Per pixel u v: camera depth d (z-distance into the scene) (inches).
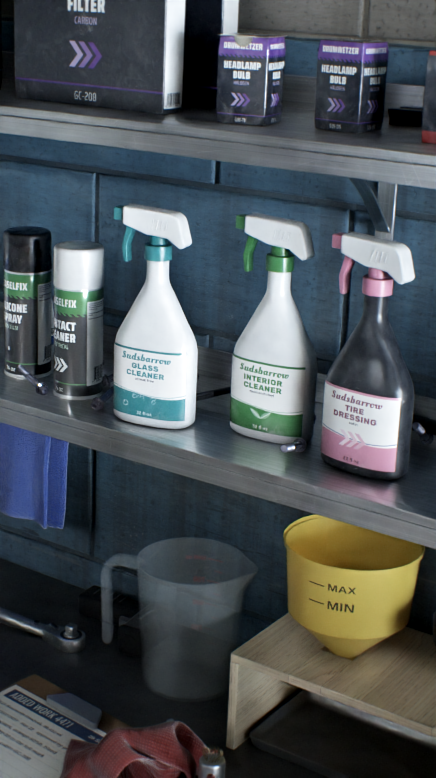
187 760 60.81
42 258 70.21
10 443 77.53
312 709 70.04
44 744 66.22
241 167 68.95
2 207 79.56
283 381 62.07
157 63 61.14
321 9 64.16
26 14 65.56
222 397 69.65
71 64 64.43
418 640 66.67
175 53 61.37
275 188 68.03
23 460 77.25
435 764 65.48
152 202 72.90
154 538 78.59
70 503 81.98
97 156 74.39
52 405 67.79
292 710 69.68
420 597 68.64
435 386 65.32
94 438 65.46
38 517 78.05
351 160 53.59
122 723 68.28
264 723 67.67
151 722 68.65
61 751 65.67
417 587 68.61
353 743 67.08
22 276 70.19
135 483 78.47
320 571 61.64
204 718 69.12
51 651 75.36
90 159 74.73
